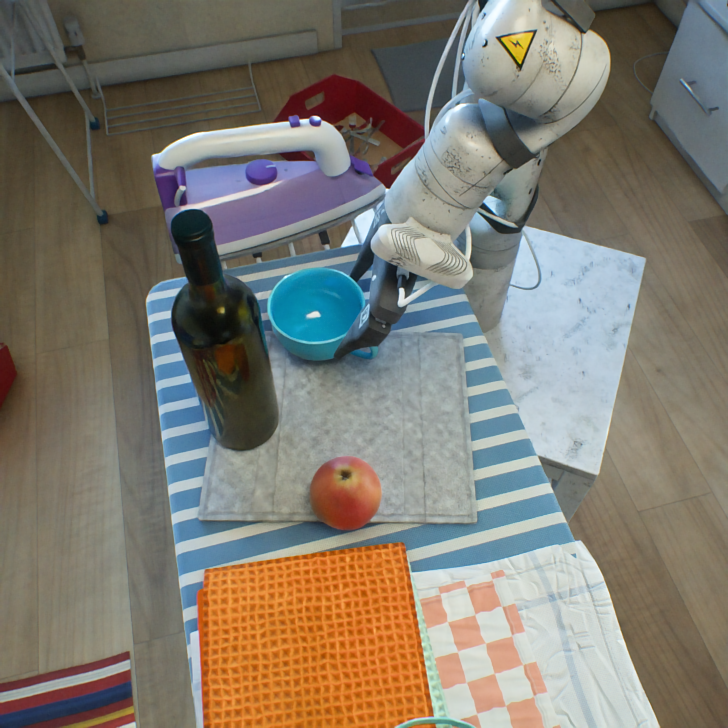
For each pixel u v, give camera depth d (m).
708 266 2.085
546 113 0.523
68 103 2.508
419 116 2.469
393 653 0.627
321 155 0.873
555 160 2.342
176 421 0.769
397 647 0.630
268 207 0.888
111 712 1.421
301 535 0.698
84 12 2.351
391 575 0.666
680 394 1.841
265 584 0.662
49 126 2.438
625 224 2.180
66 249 2.122
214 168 0.899
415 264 0.599
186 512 0.711
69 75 2.497
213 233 0.526
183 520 0.707
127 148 2.375
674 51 2.233
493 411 0.776
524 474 0.735
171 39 2.499
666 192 2.259
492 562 0.683
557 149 2.373
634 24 2.783
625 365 1.891
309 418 0.766
